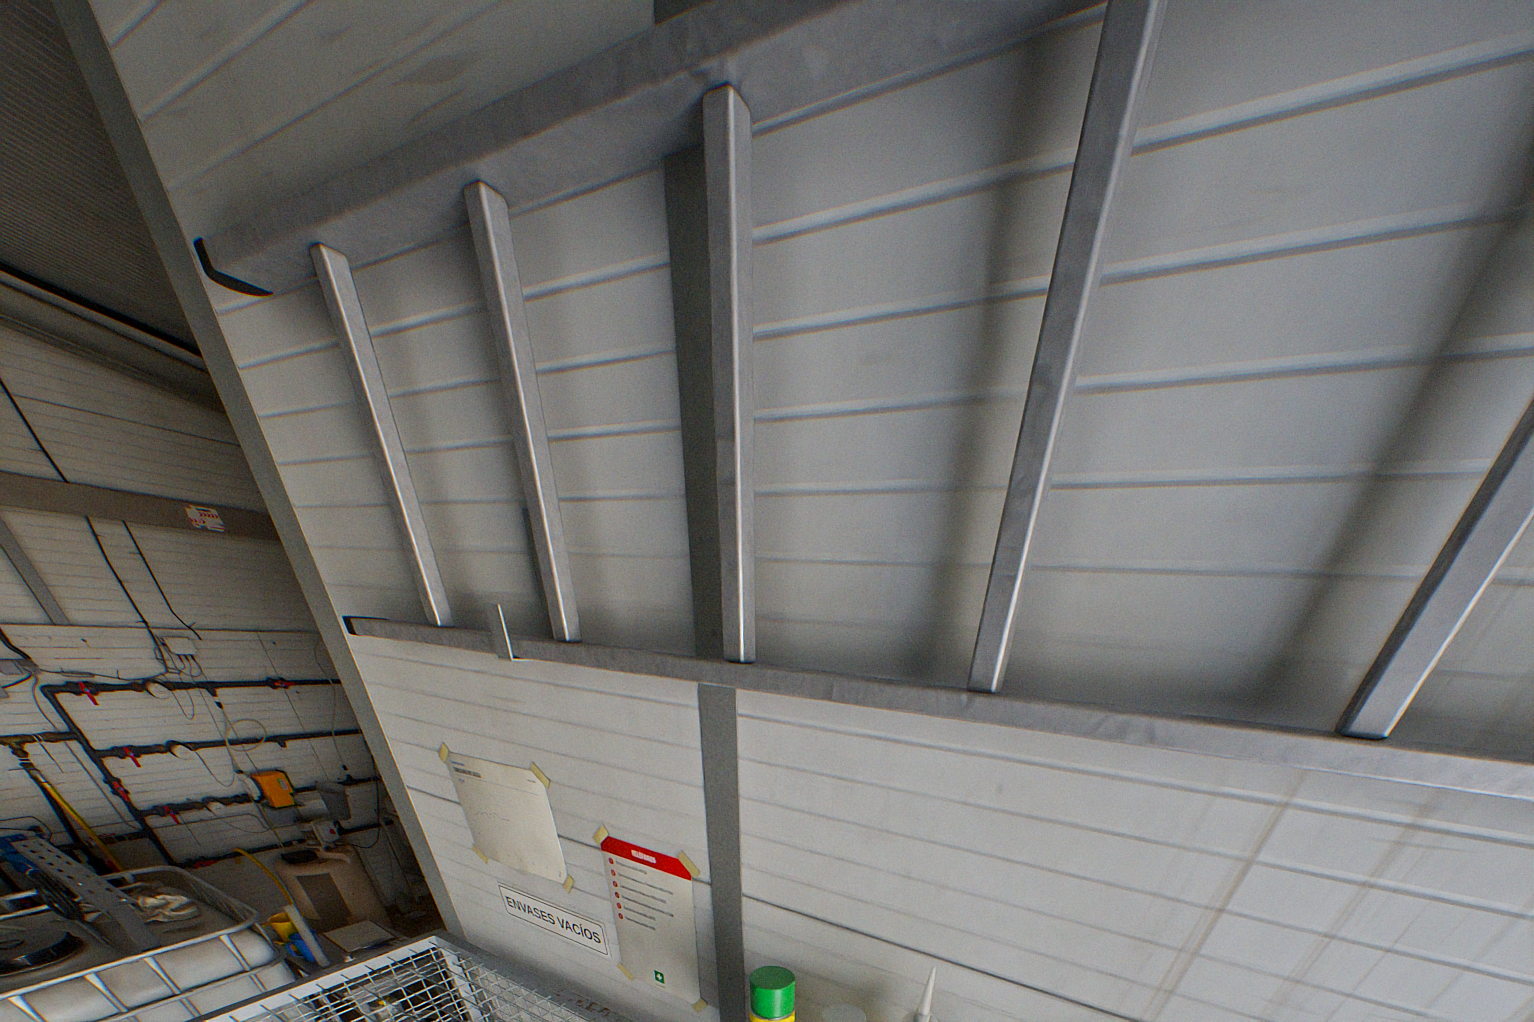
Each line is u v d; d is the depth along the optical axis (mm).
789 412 476
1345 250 307
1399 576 356
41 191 1964
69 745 2962
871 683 491
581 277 503
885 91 360
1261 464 360
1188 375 357
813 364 450
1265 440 354
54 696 2833
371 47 493
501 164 439
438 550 762
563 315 526
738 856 770
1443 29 264
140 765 3199
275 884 3924
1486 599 343
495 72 457
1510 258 285
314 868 3674
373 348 614
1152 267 343
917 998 741
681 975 989
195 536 3123
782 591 556
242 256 595
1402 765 350
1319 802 432
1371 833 426
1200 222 325
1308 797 433
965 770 555
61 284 2519
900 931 698
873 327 421
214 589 3251
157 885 2359
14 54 1480
